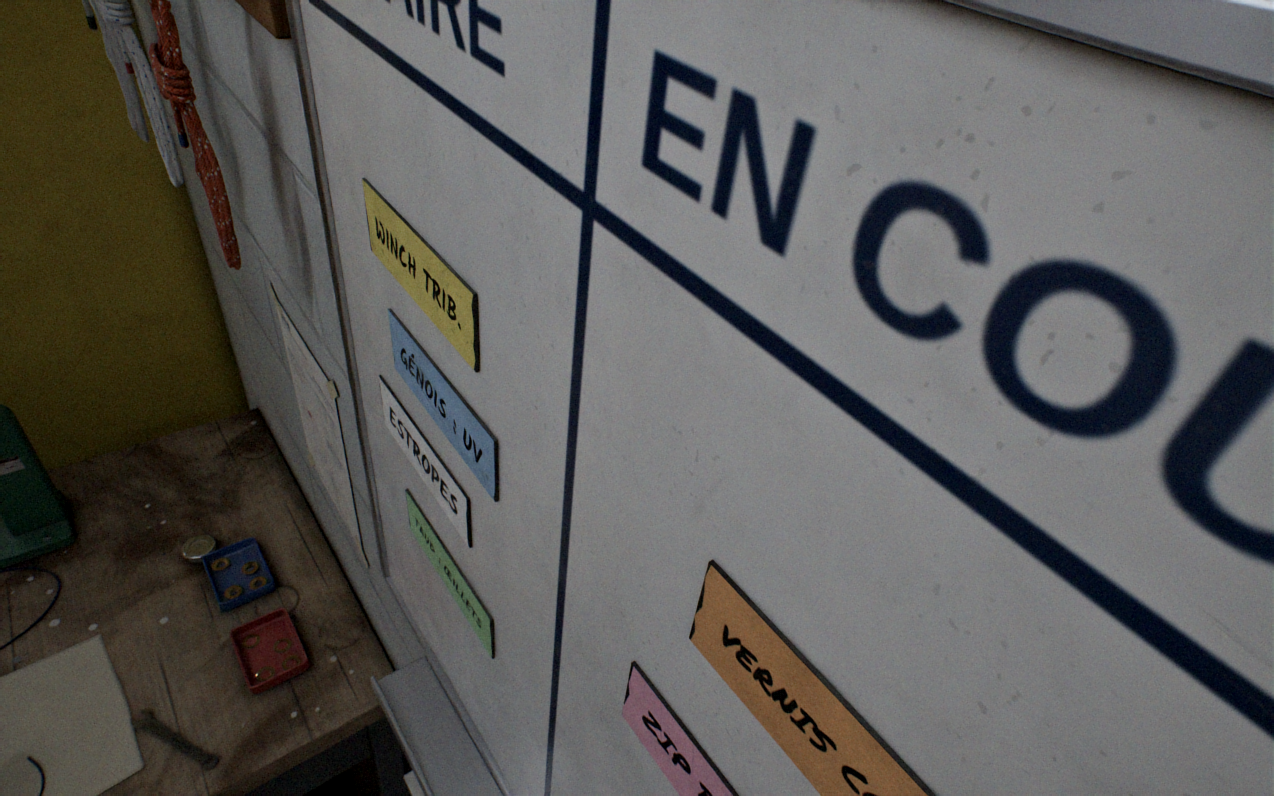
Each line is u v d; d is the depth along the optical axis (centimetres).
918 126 16.2
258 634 113.2
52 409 142.6
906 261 17.5
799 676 25.7
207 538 123.5
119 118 123.5
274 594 119.1
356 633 115.5
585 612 40.1
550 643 46.3
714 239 22.6
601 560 36.4
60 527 122.1
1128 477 14.9
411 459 58.5
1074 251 14.4
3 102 114.2
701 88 21.1
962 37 14.9
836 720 24.7
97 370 143.4
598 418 32.1
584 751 47.6
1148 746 16.4
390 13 36.5
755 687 28.2
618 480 32.4
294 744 101.9
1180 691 15.5
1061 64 13.6
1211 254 12.7
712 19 20.0
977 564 18.5
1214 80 11.7
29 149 119.0
